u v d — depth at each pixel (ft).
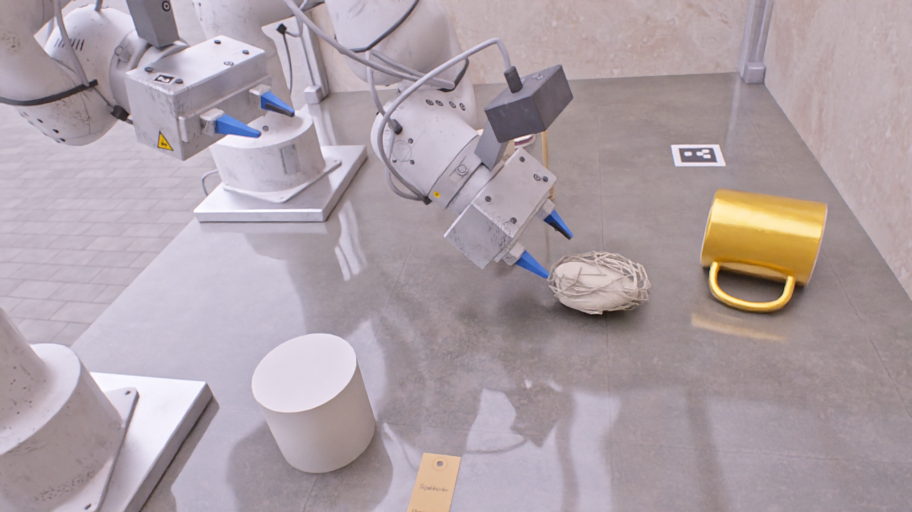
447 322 1.858
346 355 1.442
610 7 3.194
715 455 1.357
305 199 2.531
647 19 3.194
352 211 2.514
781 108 2.815
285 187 2.572
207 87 1.431
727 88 3.093
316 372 1.407
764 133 2.627
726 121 2.772
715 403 1.476
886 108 1.830
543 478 1.368
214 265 2.305
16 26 1.274
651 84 3.266
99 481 1.423
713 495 1.278
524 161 1.818
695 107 2.944
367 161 2.904
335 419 1.371
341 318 1.940
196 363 1.848
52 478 1.336
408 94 1.458
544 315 1.827
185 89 1.367
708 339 1.657
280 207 2.501
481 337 1.783
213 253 2.379
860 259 1.849
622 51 3.325
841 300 1.712
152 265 2.365
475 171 1.699
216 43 1.571
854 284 1.759
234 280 2.201
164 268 2.334
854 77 2.051
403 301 1.972
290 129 2.532
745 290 1.802
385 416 1.580
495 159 1.664
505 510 1.315
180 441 1.574
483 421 1.525
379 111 1.580
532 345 1.728
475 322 1.841
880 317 1.637
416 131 1.675
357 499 1.385
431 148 1.681
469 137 1.712
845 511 1.207
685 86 3.183
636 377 1.579
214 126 1.431
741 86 3.093
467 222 1.678
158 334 1.993
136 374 1.841
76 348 1.986
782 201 1.707
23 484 1.294
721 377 1.541
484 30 3.406
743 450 1.358
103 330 2.050
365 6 1.531
